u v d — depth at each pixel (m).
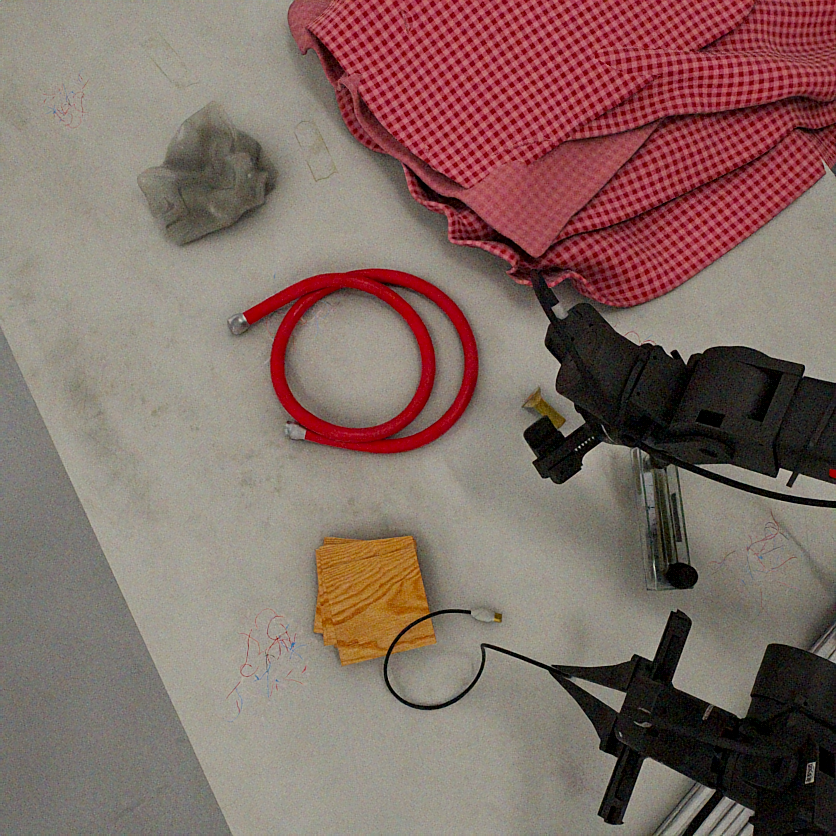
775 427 0.445
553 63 0.820
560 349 0.613
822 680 0.506
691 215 0.862
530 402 0.795
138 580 0.780
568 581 0.778
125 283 0.854
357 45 0.823
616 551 0.785
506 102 0.817
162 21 0.930
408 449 0.797
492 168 0.819
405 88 0.826
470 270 0.855
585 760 0.740
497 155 0.820
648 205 0.845
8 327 0.843
